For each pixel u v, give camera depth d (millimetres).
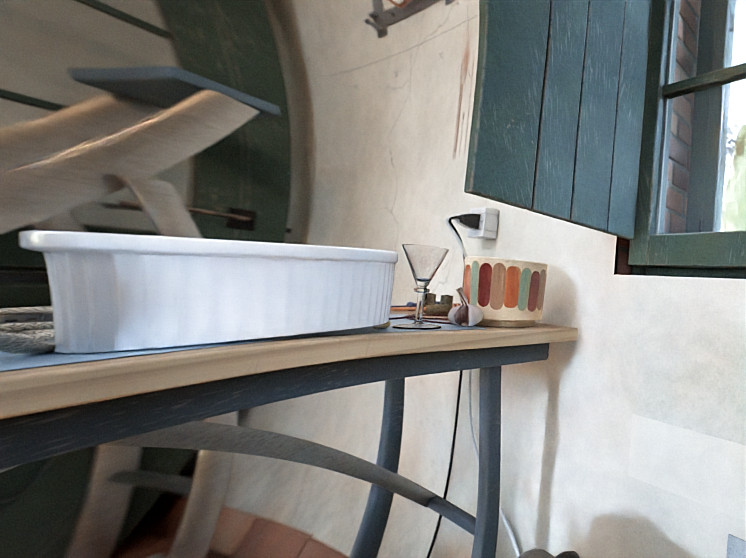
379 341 507
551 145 598
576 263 895
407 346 534
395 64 1504
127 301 453
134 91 1518
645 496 736
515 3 537
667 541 703
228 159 1685
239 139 1702
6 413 398
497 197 519
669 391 729
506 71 525
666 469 716
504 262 715
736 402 657
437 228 1254
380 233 1479
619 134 747
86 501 1607
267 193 1720
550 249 948
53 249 454
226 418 1363
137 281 452
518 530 915
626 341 796
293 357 454
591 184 680
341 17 1694
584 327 863
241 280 456
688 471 692
